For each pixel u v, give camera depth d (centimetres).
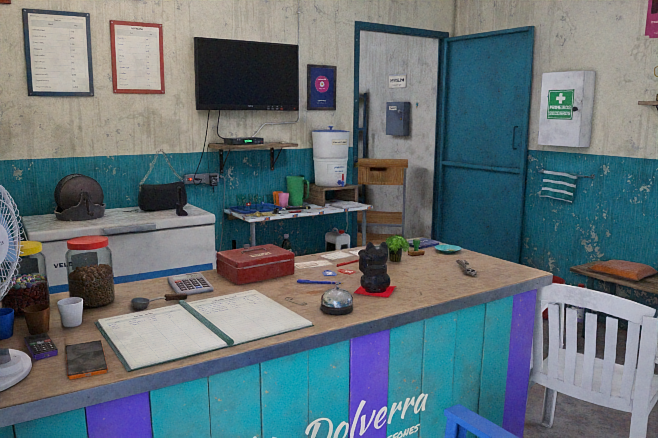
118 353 111.9
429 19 439.7
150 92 328.4
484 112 423.5
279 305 139.9
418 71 497.6
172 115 339.3
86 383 99.6
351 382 136.7
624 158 343.9
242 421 121.3
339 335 128.6
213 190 352.3
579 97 351.3
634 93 334.0
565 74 358.1
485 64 417.8
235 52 343.4
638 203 338.9
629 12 330.8
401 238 183.2
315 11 382.1
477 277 167.9
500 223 421.0
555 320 183.0
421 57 492.5
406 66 510.7
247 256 164.3
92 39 306.8
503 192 415.6
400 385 147.1
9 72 286.7
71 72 302.6
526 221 413.5
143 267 287.1
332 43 393.9
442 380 155.6
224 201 367.8
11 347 114.3
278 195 373.9
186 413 113.0
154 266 290.3
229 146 340.1
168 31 329.4
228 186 367.6
